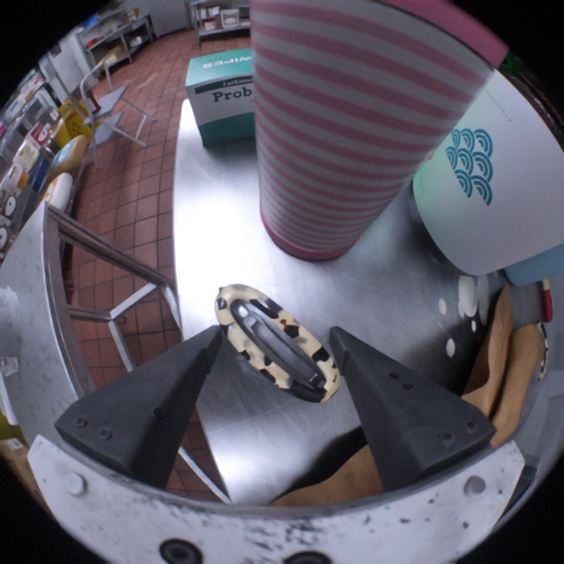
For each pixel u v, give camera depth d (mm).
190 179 152
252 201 150
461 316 140
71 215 1097
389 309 139
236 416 122
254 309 135
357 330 135
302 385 115
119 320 914
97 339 956
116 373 926
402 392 59
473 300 142
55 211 284
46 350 194
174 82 1418
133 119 1294
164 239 1080
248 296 119
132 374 63
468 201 85
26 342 190
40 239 228
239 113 135
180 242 142
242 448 117
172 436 53
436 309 140
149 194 1133
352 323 136
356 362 84
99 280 1019
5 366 159
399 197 157
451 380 129
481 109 50
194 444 879
